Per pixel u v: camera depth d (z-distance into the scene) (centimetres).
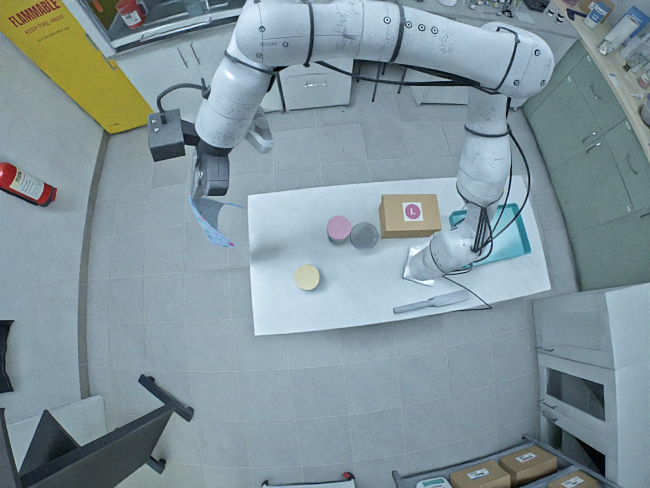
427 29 24.3
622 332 92.9
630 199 120.9
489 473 120.4
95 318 167.4
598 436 93.4
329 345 166.4
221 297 173.3
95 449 77.6
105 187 194.0
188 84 28.5
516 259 92.2
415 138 203.0
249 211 96.4
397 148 200.4
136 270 177.0
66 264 155.4
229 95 29.4
